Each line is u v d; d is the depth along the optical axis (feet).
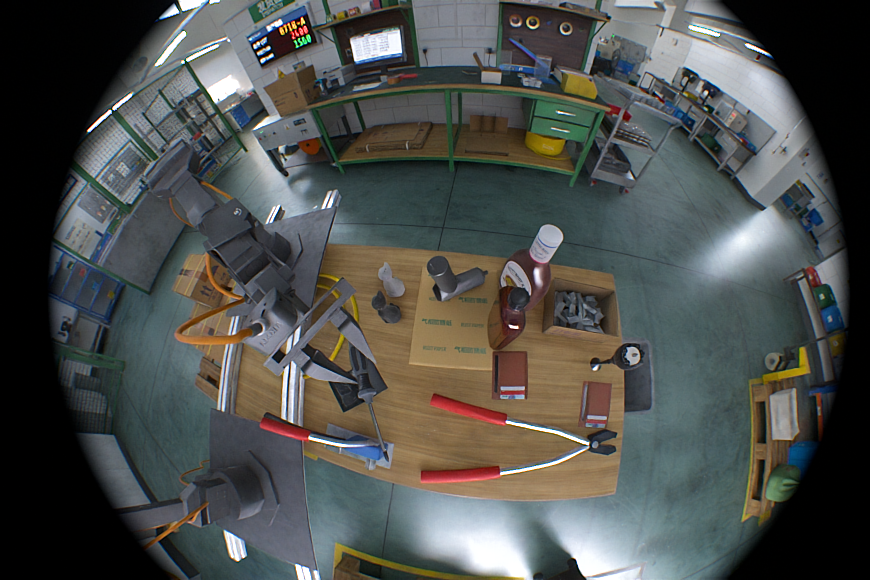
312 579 0.691
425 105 6.067
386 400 1.460
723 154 7.043
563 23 2.777
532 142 5.414
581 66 3.773
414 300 1.780
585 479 1.108
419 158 5.790
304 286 1.725
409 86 3.729
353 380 0.867
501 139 5.706
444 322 1.688
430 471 1.193
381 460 1.260
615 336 1.326
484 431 1.340
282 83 3.661
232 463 1.034
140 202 3.972
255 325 0.376
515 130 6.220
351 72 4.431
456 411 1.344
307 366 0.720
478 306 1.728
